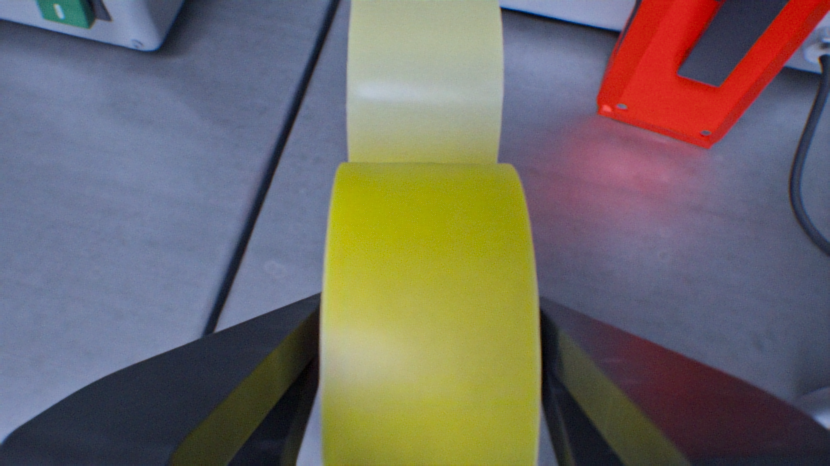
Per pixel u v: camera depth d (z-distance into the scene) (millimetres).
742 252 294
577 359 107
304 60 333
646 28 263
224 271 287
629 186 306
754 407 82
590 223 298
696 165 312
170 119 316
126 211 296
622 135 318
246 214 298
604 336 111
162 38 315
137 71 327
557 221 298
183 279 283
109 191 300
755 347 276
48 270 284
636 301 283
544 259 291
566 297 284
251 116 318
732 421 79
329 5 350
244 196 300
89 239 290
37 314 276
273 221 295
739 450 72
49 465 71
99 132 312
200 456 79
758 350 276
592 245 294
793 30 236
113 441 74
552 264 290
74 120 315
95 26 305
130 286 281
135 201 298
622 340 109
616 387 90
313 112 319
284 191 302
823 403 241
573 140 316
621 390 89
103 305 278
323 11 346
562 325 118
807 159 314
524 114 321
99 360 268
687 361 99
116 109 318
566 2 322
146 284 282
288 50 334
